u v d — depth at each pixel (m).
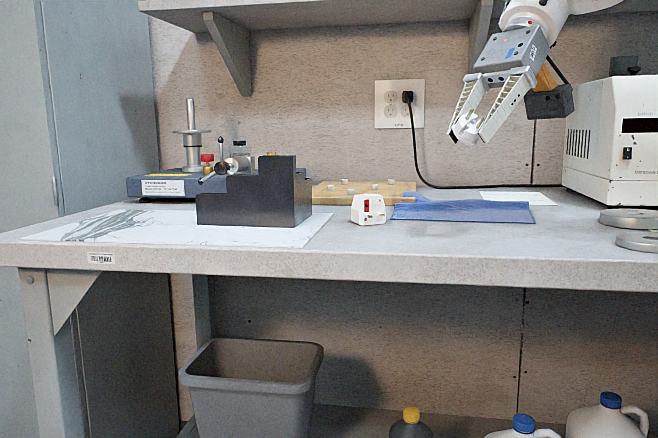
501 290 1.435
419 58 1.355
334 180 1.458
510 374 1.476
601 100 0.994
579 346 1.426
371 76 1.386
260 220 0.848
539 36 0.722
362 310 1.518
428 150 1.397
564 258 0.644
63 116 1.107
